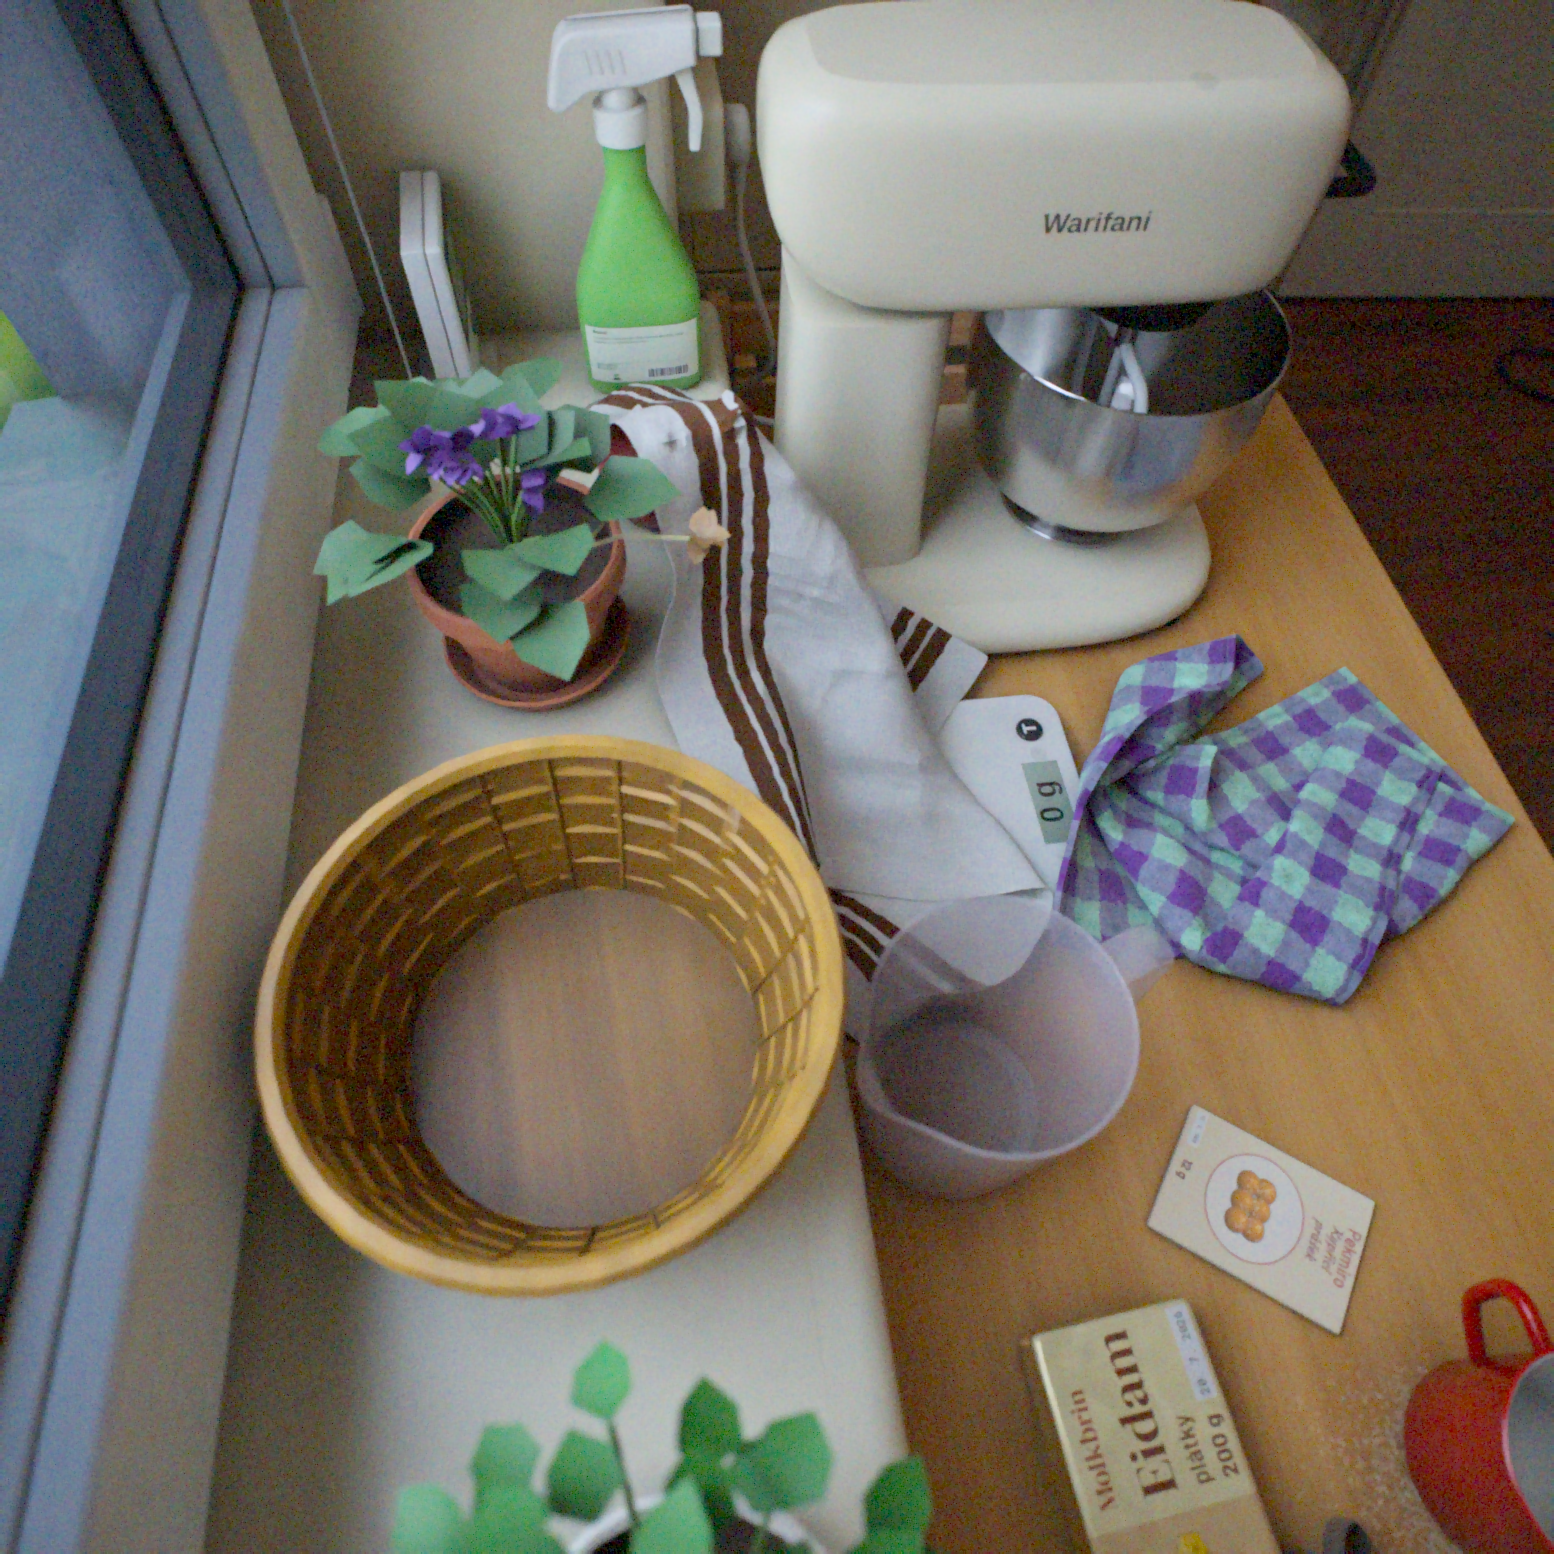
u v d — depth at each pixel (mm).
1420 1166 568
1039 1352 489
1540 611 1929
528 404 476
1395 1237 548
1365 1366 515
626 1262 343
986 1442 493
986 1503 480
